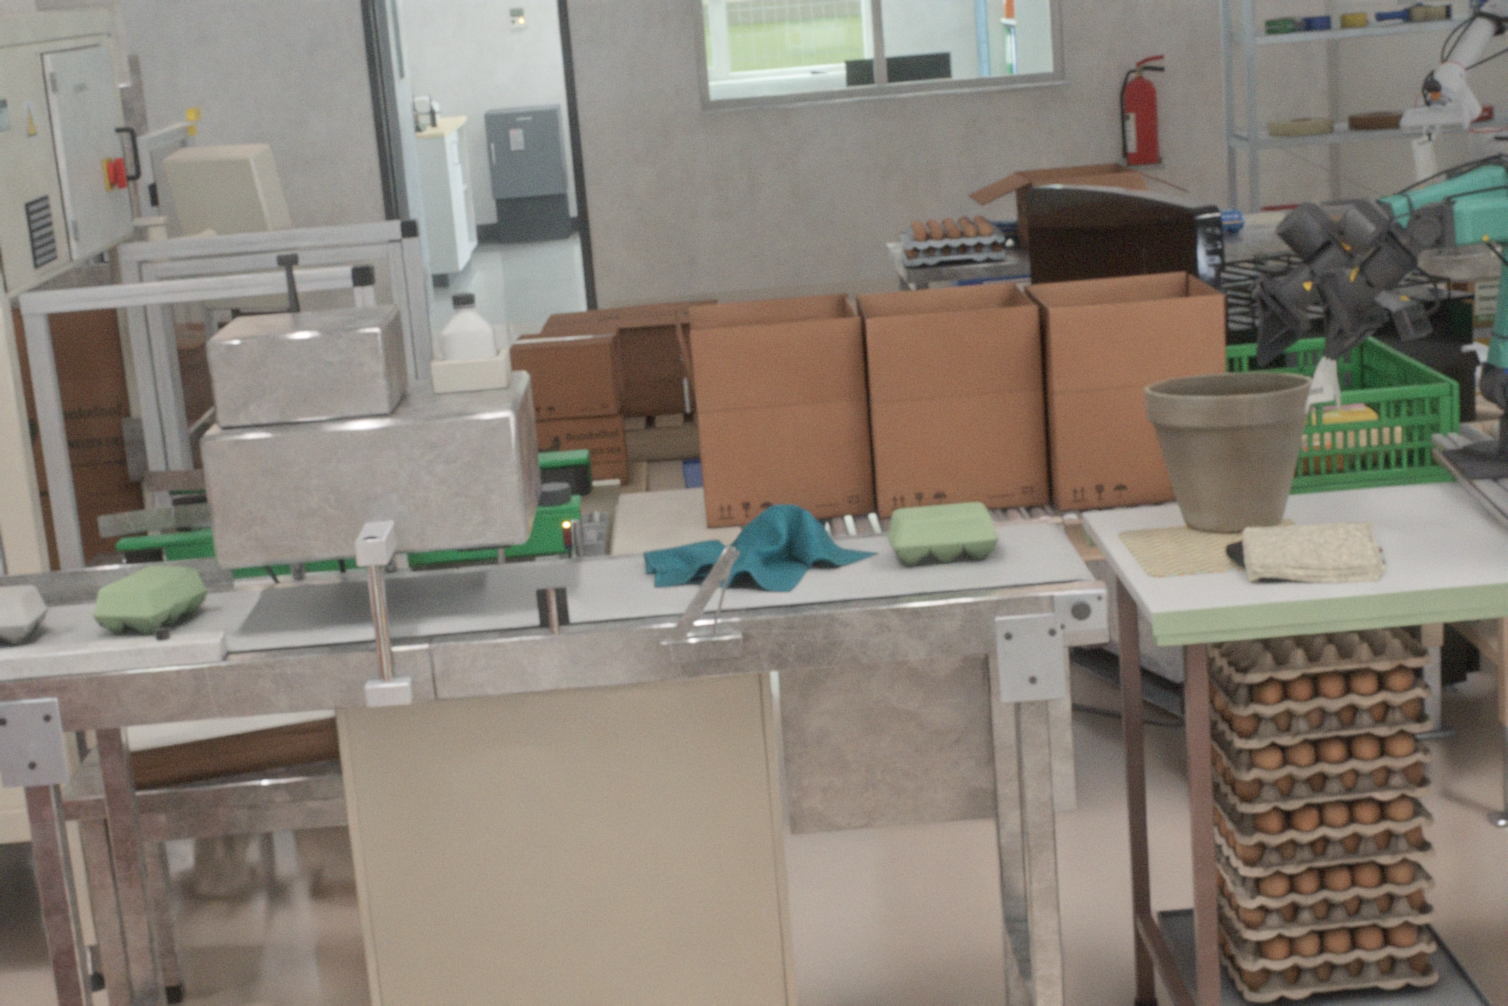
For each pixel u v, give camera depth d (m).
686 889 3.429
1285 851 3.622
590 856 3.414
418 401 3.443
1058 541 3.566
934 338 4.574
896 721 3.793
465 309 3.492
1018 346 4.581
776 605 3.356
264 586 3.703
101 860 3.976
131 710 3.313
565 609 3.297
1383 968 3.673
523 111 15.876
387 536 3.271
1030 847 3.391
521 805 3.394
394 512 3.346
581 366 7.610
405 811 3.392
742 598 3.395
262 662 3.302
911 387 4.597
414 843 3.403
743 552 3.582
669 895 3.430
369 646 3.320
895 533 3.481
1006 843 3.801
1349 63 12.233
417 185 12.962
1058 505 4.598
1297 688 3.545
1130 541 3.641
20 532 4.267
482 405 3.369
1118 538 3.674
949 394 4.602
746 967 3.458
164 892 4.330
